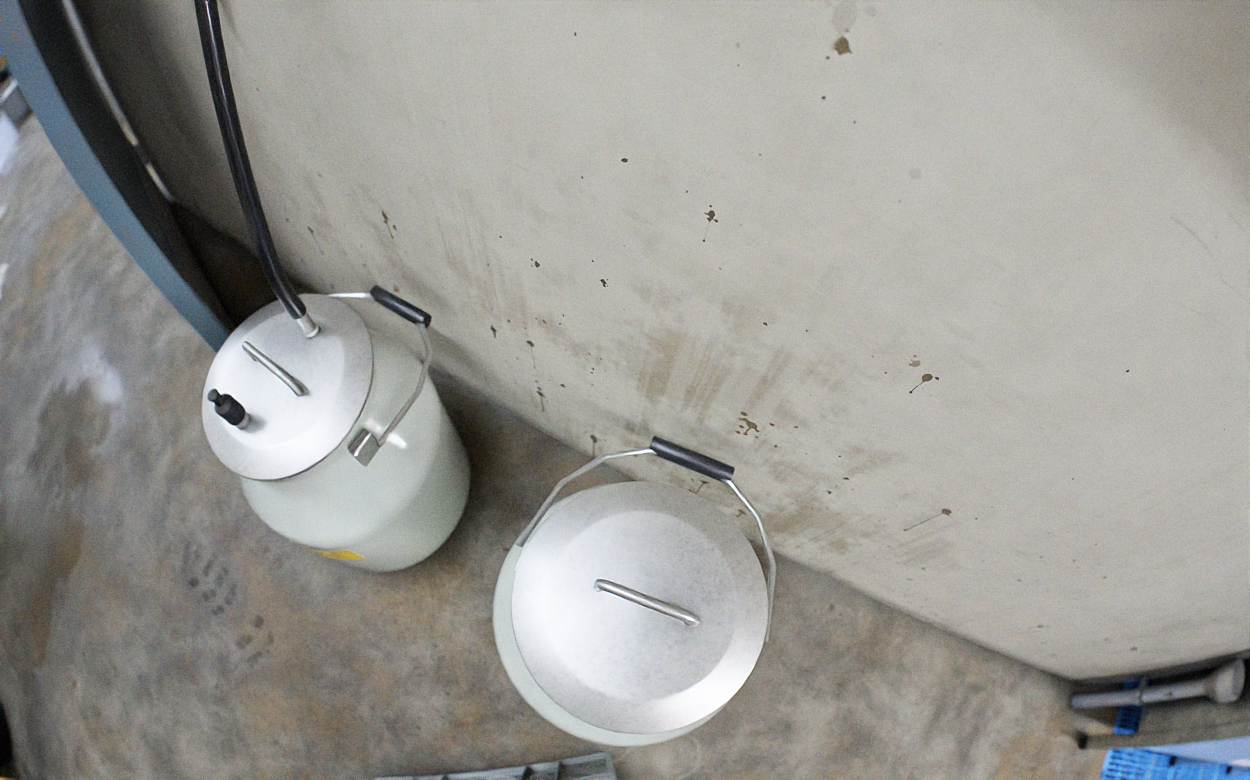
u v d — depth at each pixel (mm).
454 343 827
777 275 386
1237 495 248
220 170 774
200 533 765
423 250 626
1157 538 351
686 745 717
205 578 728
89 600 630
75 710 495
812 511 683
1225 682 364
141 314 966
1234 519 264
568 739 706
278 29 392
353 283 854
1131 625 493
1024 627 666
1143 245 202
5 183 1200
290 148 579
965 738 723
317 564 785
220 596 719
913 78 221
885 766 703
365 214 625
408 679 719
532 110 365
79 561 661
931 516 544
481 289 633
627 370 618
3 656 457
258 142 609
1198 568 336
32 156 1293
